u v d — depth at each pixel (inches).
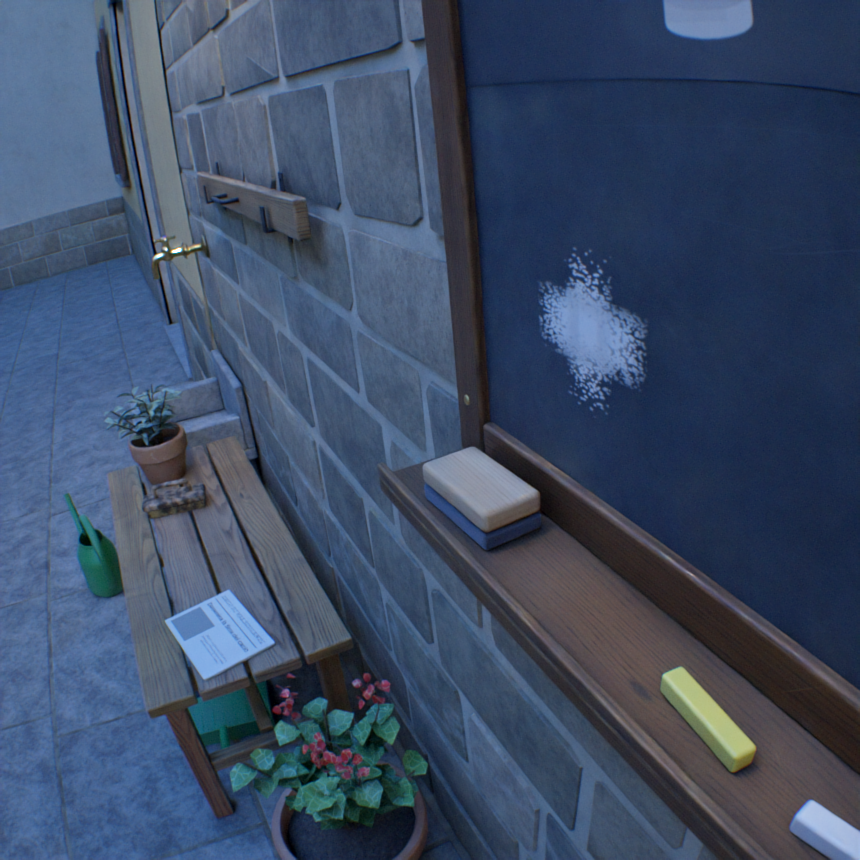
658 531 18.23
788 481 13.60
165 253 82.71
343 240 37.64
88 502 108.68
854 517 12.17
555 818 33.30
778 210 11.89
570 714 28.10
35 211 279.60
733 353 14.11
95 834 54.69
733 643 15.92
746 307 13.40
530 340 21.50
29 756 62.87
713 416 15.20
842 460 12.15
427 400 32.73
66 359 177.98
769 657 14.82
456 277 23.89
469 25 18.97
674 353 15.81
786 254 12.06
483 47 18.75
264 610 54.66
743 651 15.64
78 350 183.68
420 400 34.01
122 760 62.77
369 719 45.79
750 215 12.55
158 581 59.14
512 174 19.63
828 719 13.33
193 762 52.86
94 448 126.47
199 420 99.01
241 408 86.74
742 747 13.47
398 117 26.98
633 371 17.39
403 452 37.95
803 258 11.72
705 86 12.38
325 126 35.13
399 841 45.16
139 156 169.20
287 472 74.63
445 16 19.28
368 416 42.46
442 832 54.09
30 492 113.74
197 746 52.40
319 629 52.17
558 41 15.81
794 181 11.31
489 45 18.46
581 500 20.72
